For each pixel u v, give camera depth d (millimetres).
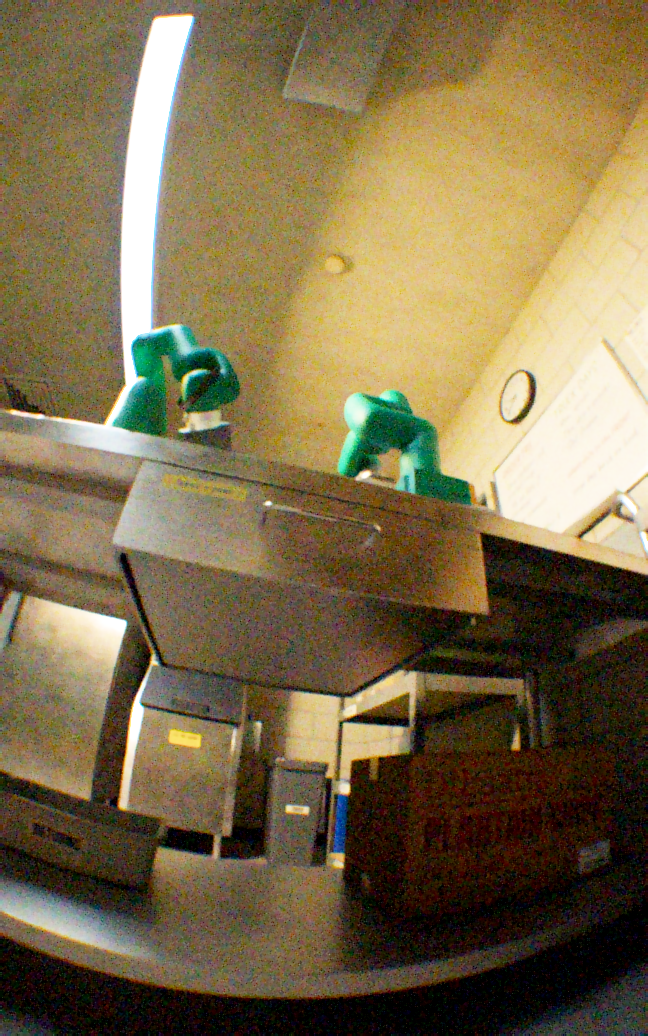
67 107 932
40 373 2392
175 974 241
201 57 860
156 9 557
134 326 2065
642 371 1071
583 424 1357
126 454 524
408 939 384
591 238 1294
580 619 982
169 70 864
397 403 1017
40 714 1717
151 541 467
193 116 1132
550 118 983
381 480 1183
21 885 303
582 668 1163
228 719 1945
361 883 650
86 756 1693
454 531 595
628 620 988
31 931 213
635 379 1105
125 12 523
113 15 517
